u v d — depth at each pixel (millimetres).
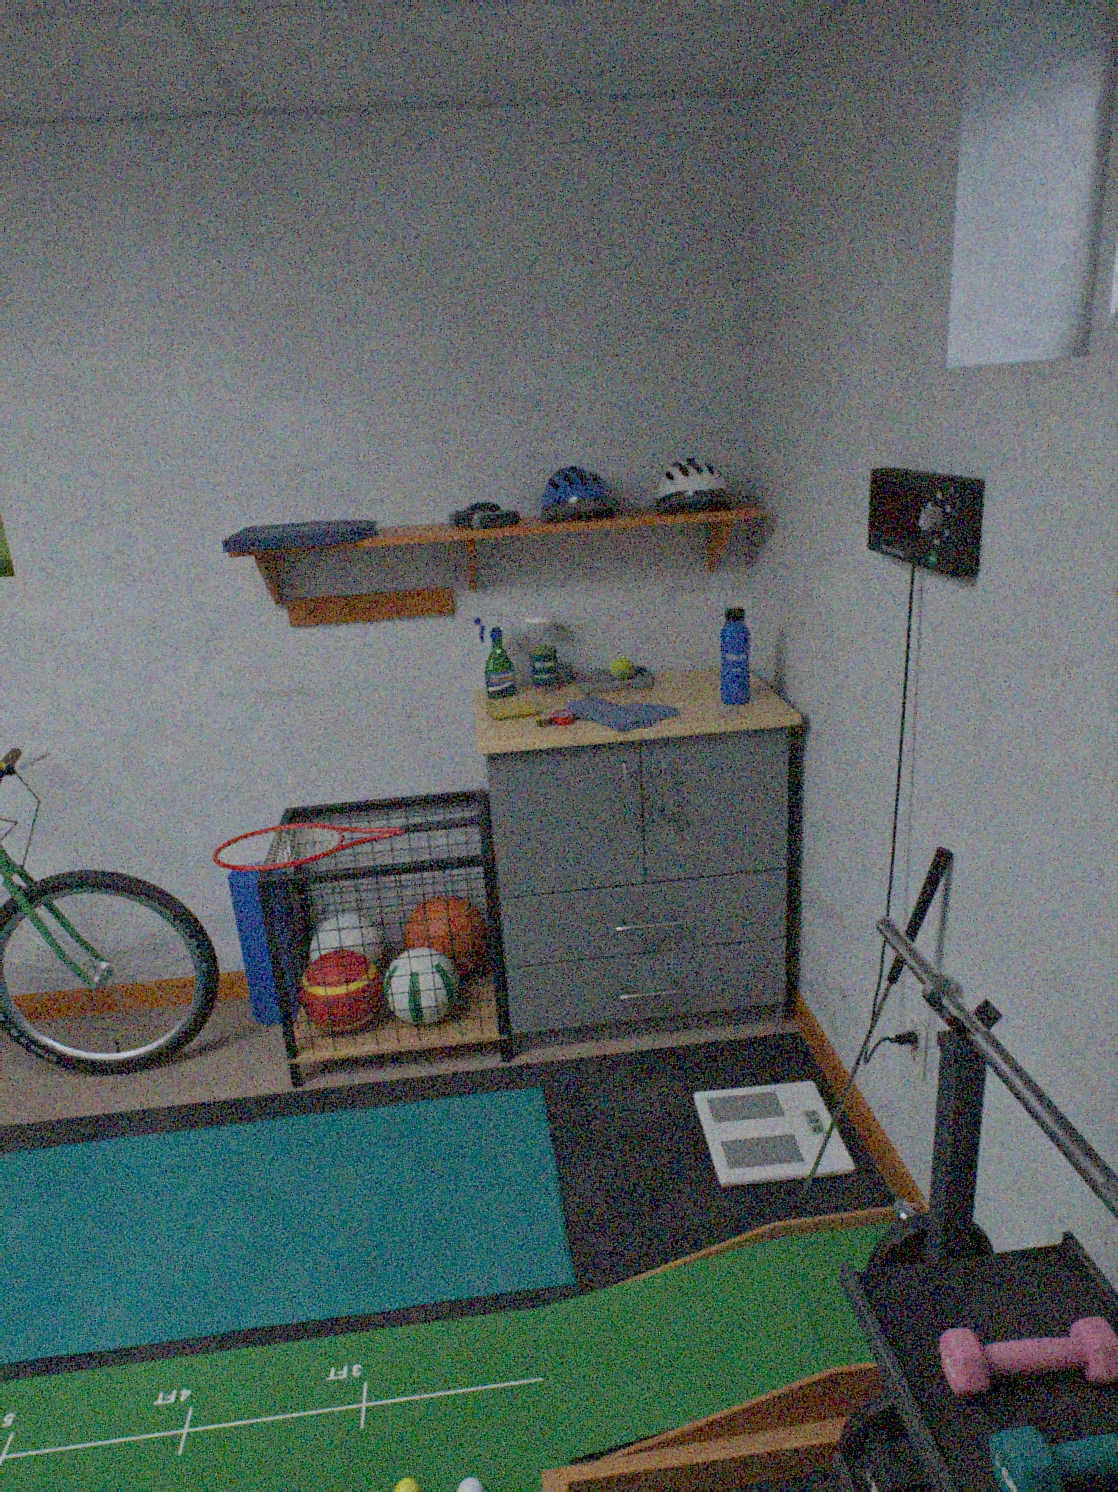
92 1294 2016
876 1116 2249
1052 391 1351
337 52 1970
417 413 2580
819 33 2009
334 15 1787
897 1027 2082
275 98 2228
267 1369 1834
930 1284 1220
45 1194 2289
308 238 2429
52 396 2478
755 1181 2179
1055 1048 1493
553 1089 2536
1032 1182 1596
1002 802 1579
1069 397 1315
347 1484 1627
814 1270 1855
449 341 2535
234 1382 1813
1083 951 1399
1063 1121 987
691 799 2482
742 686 2500
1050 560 1391
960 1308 1186
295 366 2515
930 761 1817
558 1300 1940
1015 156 1538
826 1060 2518
